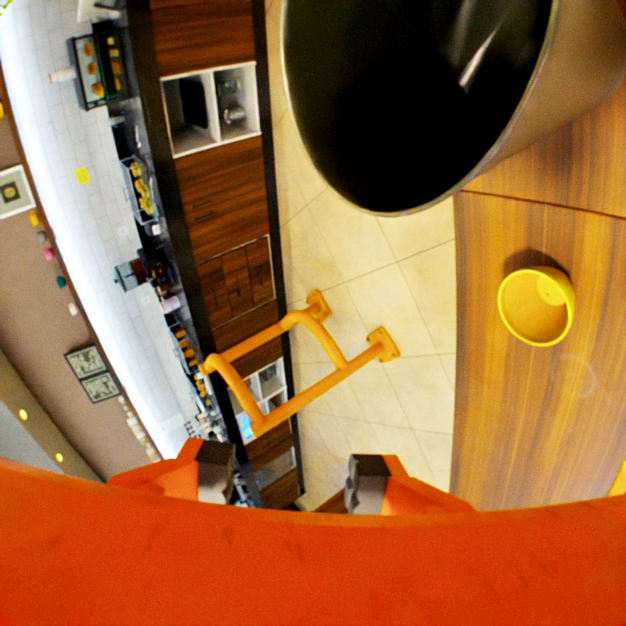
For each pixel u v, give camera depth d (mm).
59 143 2295
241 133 2610
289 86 295
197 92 2417
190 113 2639
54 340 2927
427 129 352
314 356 3695
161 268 2902
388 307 2512
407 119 349
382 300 2533
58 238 2600
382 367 2848
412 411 2761
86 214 2668
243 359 3639
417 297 2257
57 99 2140
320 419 4247
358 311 2805
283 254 3361
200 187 2545
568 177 410
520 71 325
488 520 67
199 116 2537
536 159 434
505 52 327
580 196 407
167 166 2291
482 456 737
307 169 2594
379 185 305
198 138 2577
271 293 3465
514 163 461
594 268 426
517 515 68
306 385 4154
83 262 2822
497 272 554
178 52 1994
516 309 499
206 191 2589
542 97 173
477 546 59
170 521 58
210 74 2189
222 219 2782
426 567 53
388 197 289
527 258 503
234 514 64
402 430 2975
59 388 3143
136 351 3546
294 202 2890
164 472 88
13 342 2674
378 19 305
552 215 448
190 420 4482
